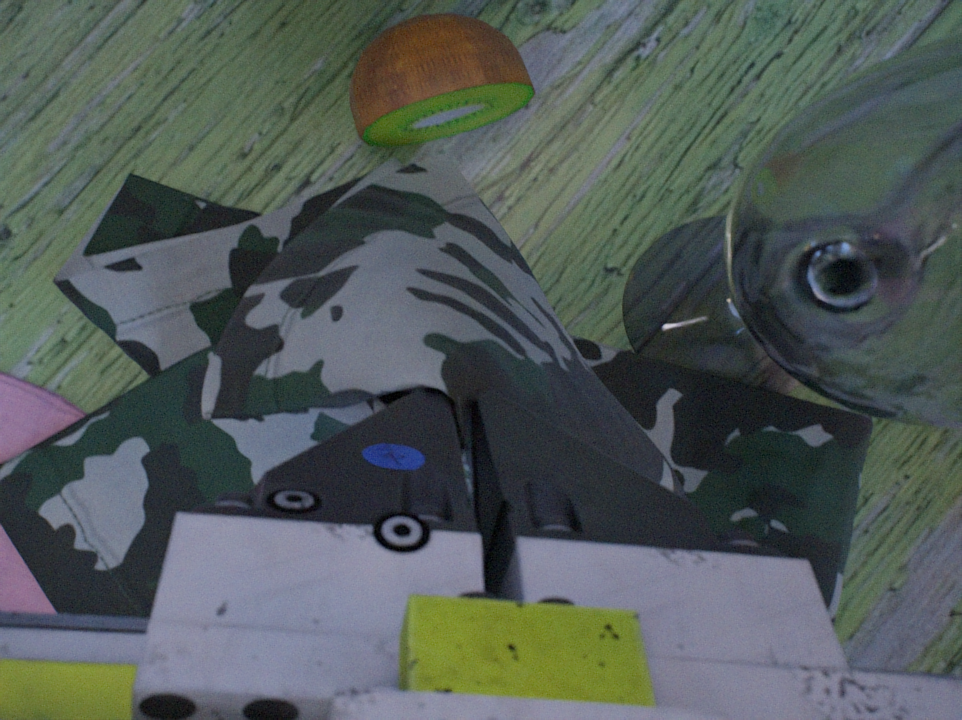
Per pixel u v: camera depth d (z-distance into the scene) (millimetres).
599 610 148
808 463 360
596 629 145
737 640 160
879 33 399
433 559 165
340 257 294
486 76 340
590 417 276
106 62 392
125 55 392
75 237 385
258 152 390
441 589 160
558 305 386
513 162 391
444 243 312
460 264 297
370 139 367
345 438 201
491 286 294
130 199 384
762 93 396
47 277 383
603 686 138
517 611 146
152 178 388
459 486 188
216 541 162
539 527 179
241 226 381
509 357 251
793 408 361
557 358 284
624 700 137
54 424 376
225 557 160
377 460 193
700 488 372
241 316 287
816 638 163
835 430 360
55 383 379
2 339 380
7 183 386
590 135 393
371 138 366
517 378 248
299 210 384
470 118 374
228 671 145
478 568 164
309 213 384
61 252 384
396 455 196
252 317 284
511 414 222
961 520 382
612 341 385
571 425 264
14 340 381
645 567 169
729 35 398
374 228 314
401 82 339
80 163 388
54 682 151
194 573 157
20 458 372
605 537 176
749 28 398
